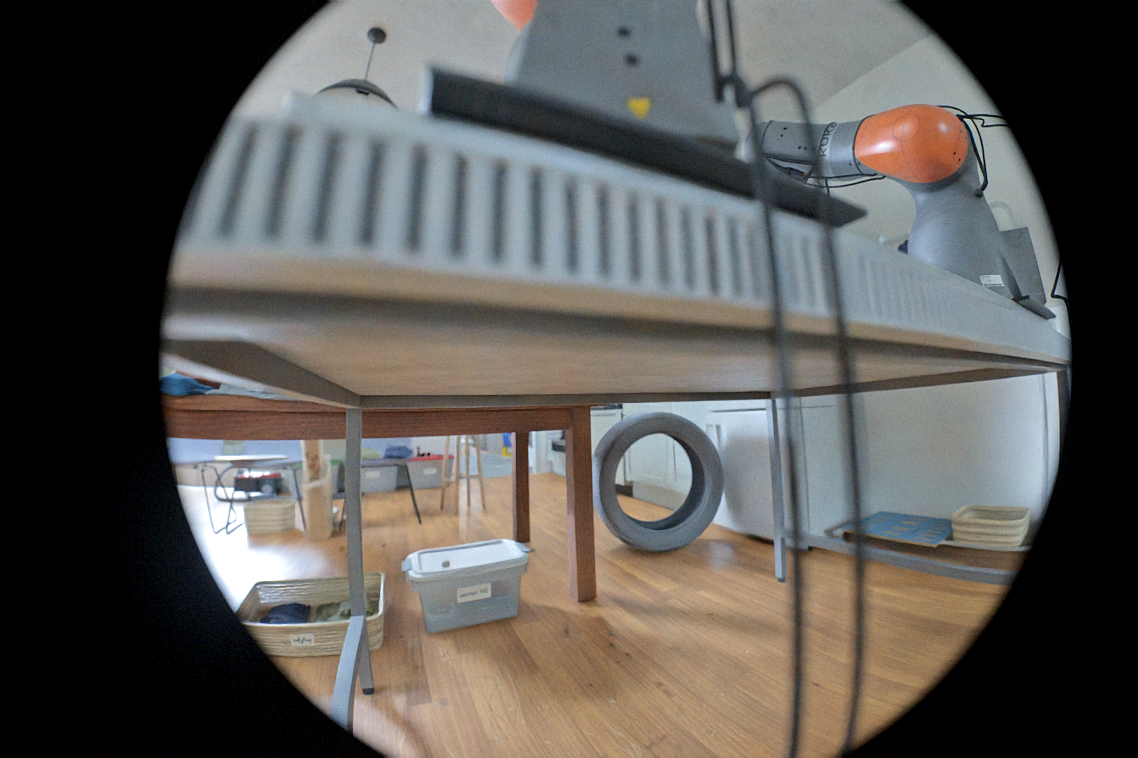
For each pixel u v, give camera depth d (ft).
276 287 0.407
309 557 5.889
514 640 3.760
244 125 0.299
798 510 0.405
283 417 3.506
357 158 0.347
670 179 0.701
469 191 0.395
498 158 0.410
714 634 3.749
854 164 2.638
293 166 0.322
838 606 4.037
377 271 0.362
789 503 0.410
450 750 2.208
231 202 0.299
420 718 2.519
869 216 6.948
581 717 2.639
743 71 6.988
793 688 0.381
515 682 3.069
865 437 6.869
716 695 2.816
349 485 2.940
